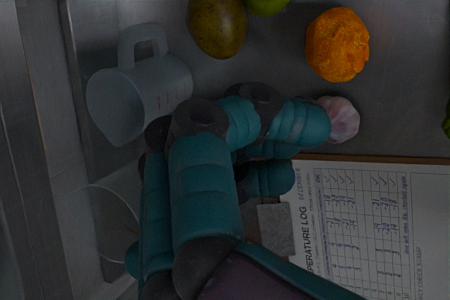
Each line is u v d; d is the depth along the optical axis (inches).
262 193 6.77
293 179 6.77
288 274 3.35
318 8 20.70
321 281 3.41
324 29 18.50
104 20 25.25
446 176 20.66
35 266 9.17
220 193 3.84
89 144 26.00
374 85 20.81
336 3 20.25
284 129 4.91
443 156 20.54
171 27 24.72
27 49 22.40
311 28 18.91
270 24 22.04
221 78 24.44
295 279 3.32
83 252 28.57
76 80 24.54
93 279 29.88
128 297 32.06
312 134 4.95
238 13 20.53
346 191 23.28
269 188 6.71
